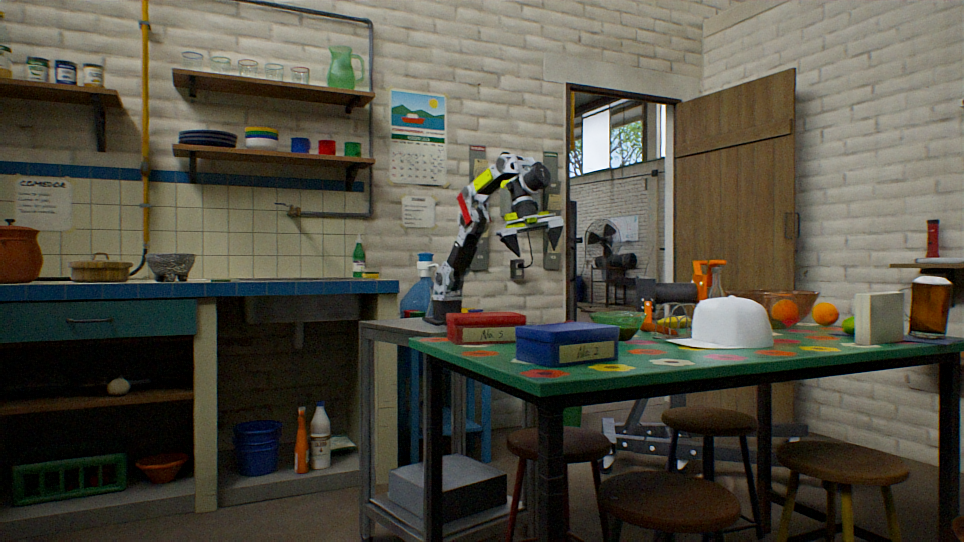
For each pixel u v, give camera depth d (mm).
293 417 3030
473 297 3451
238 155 2751
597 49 3801
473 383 3087
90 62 2655
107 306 2170
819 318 1941
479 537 1866
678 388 1206
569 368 1165
